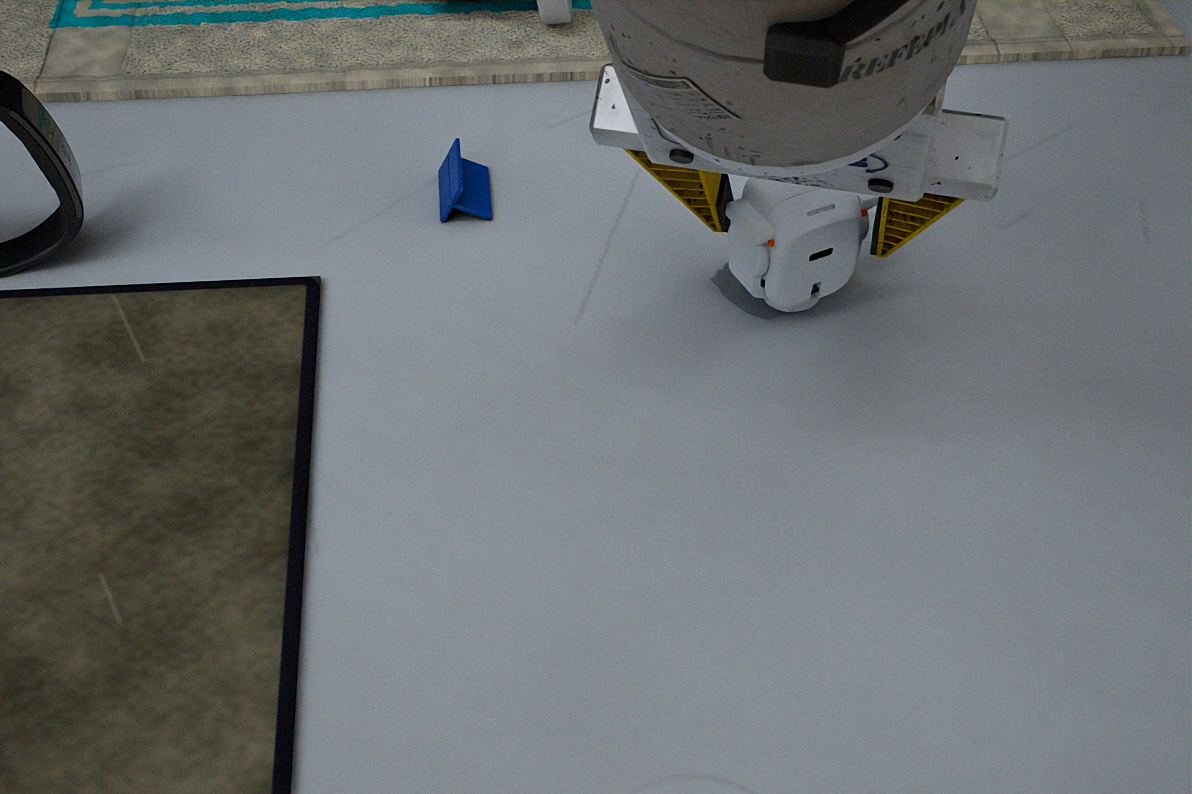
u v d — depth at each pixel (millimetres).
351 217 536
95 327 489
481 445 458
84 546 424
